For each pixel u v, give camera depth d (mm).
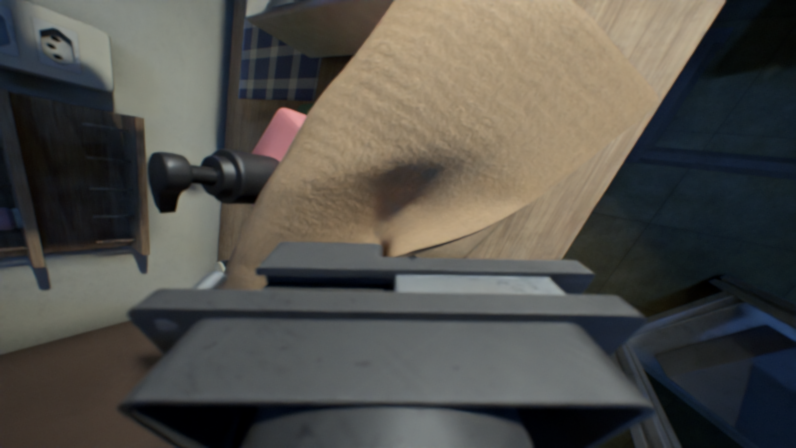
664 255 707
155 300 53
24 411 273
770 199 598
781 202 590
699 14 141
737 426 510
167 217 405
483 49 83
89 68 263
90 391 305
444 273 68
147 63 315
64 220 312
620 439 830
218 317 53
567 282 70
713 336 578
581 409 55
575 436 56
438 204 115
